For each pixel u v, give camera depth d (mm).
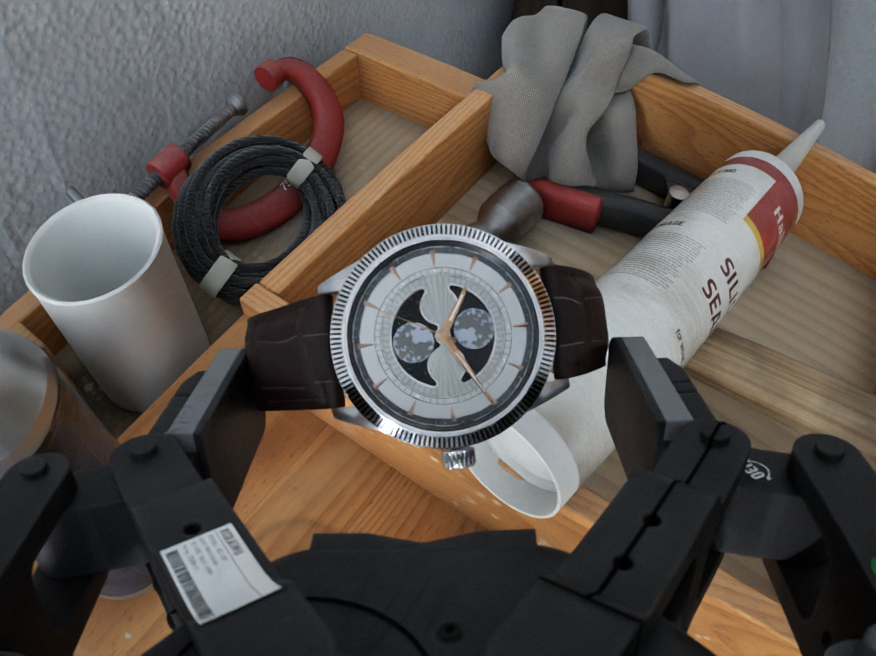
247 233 446
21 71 331
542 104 384
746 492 101
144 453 105
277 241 465
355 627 75
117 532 105
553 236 403
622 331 232
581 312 130
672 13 561
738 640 235
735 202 282
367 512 311
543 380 124
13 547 85
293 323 131
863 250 387
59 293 343
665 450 103
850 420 250
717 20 549
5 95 330
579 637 63
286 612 67
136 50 394
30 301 376
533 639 63
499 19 799
